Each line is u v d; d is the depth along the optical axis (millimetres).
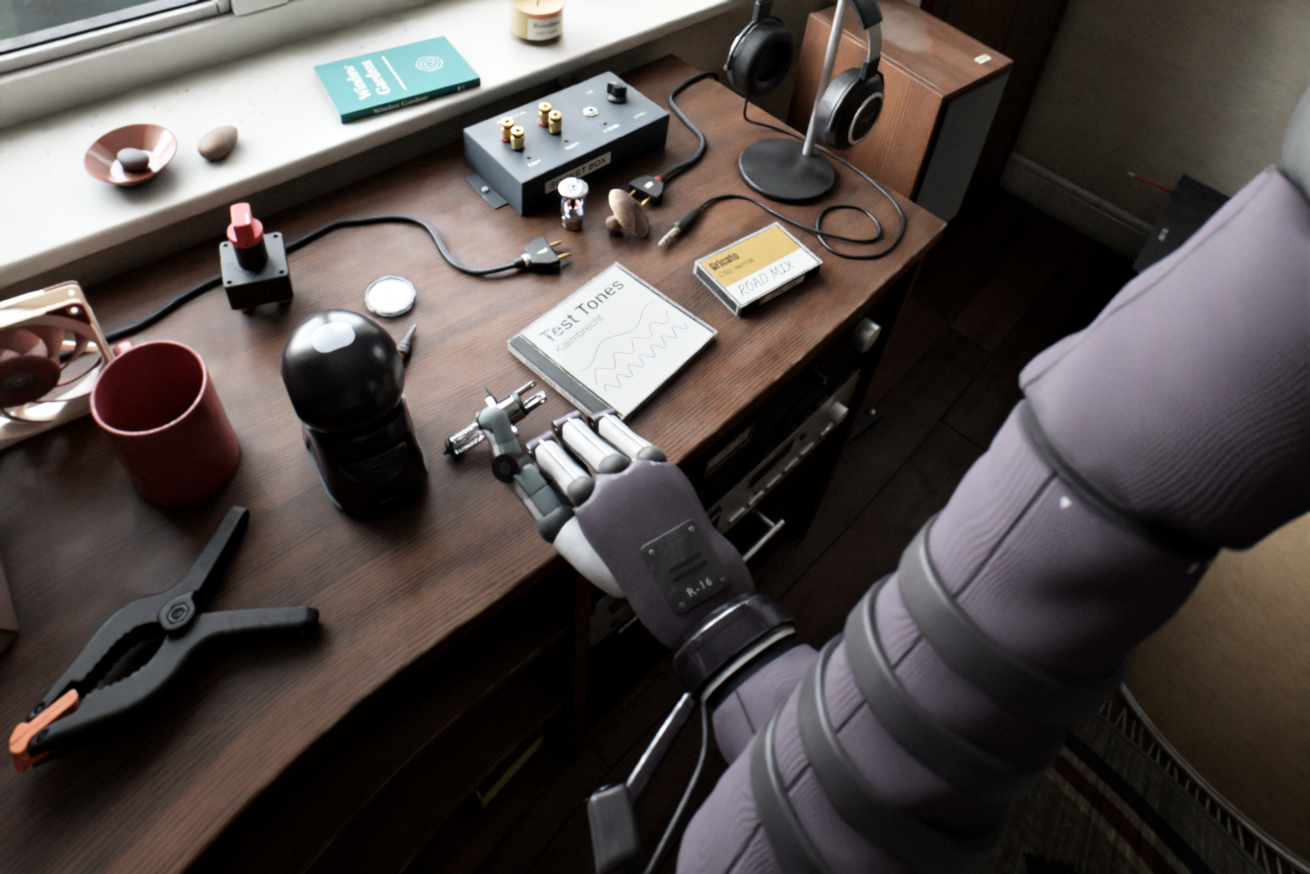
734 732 290
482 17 1034
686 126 996
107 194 628
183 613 382
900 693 190
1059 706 173
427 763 646
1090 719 1039
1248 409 159
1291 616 840
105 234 593
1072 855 897
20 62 672
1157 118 2020
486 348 653
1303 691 841
